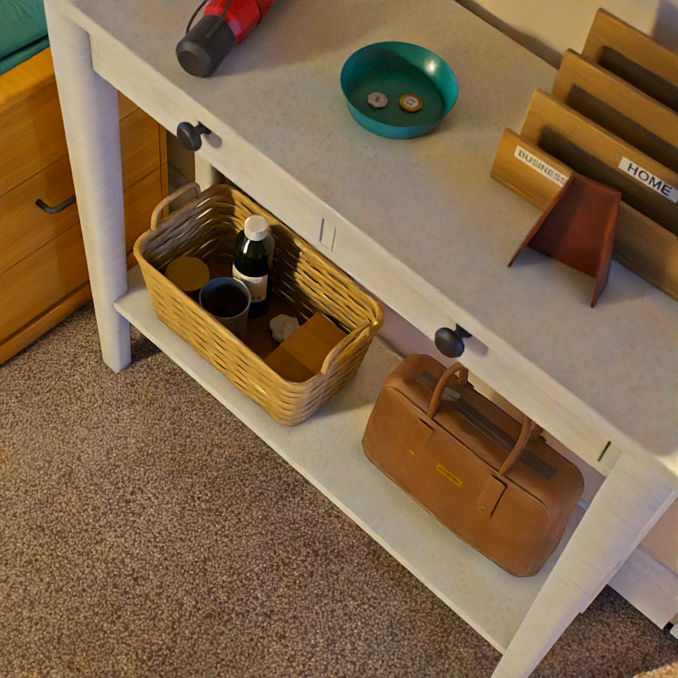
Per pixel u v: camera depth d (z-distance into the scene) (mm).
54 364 1916
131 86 1319
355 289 1625
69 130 1472
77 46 1323
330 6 1264
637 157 1059
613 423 998
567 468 1424
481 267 1081
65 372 1909
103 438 1847
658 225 1042
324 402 1669
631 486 1071
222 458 1846
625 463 1056
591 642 1731
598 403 1008
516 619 1528
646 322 1062
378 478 1625
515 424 1459
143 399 1893
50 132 1641
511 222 1115
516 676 1505
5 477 1796
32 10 1585
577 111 1129
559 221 1043
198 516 1786
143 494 1799
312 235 1232
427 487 1525
